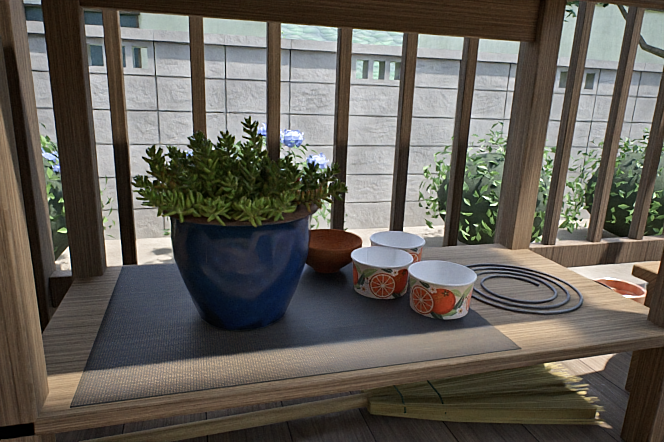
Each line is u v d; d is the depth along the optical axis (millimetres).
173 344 567
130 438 668
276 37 857
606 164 1139
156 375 509
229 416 715
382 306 690
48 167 1990
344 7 775
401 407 754
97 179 753
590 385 871
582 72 1051
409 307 690
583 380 885
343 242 863
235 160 572
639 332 645
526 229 972
